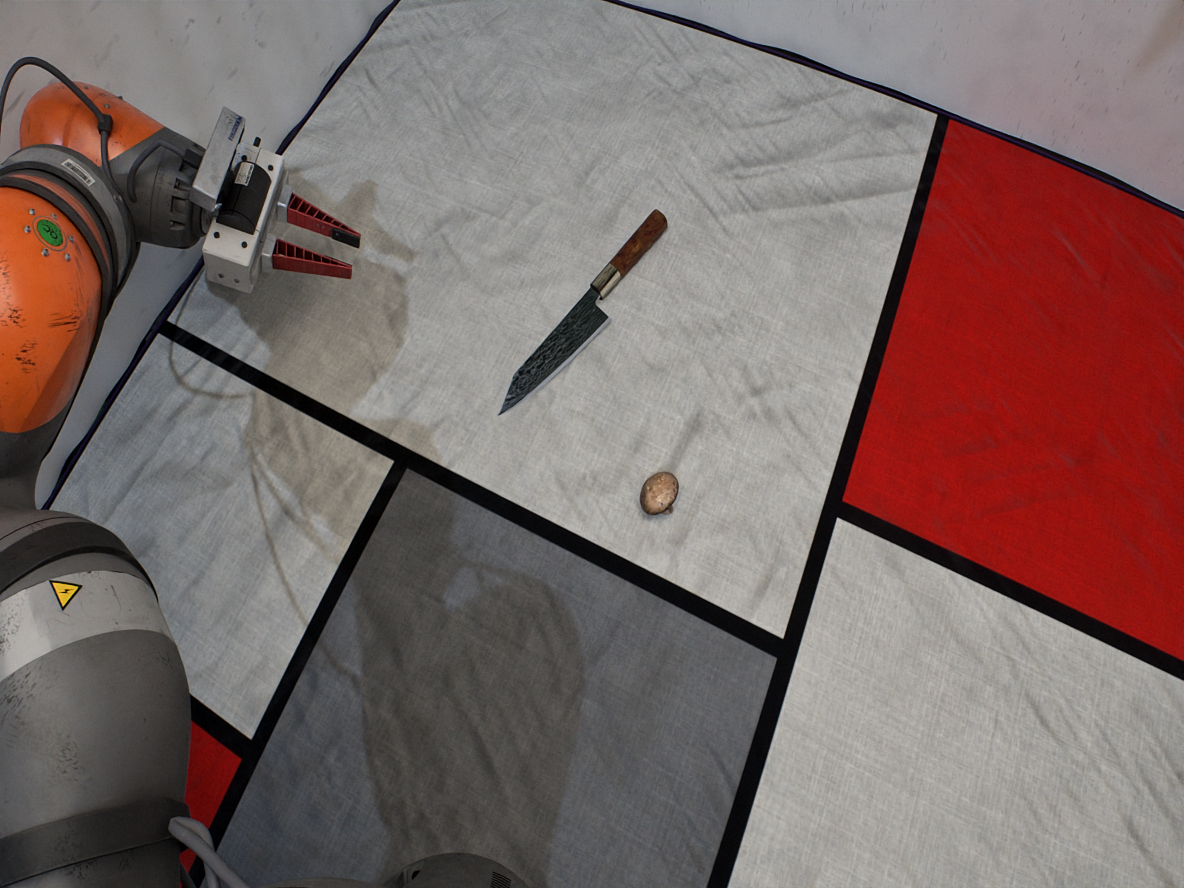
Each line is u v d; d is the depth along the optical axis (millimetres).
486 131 1046
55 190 426
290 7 979
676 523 812
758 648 758
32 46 647
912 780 707
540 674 751
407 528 814
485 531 811
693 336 906
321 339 913
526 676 751
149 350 914
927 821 692
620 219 978
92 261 419
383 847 688
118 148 645
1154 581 778
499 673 752
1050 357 889
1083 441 844
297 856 684
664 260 951
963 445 844
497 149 1031
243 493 833
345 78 1101
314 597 785
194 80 873
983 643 757
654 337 906
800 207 982
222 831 691
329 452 852
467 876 630
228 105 937
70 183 503
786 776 711
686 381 881
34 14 634
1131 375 878
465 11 1154
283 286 947
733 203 986
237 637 768
